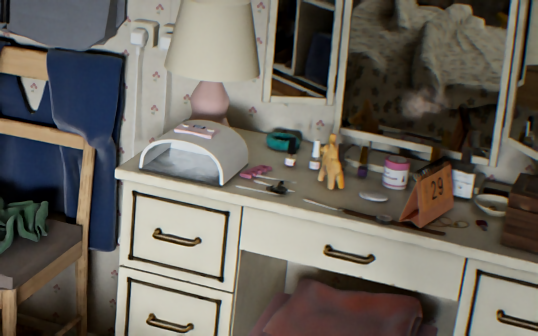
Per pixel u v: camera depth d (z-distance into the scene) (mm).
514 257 2287
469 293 2374
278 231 2545
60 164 3227
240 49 2695
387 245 2430
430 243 2364
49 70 3060
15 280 2865
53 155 3231
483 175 2671
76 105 3045
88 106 3032
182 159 2720
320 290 2748
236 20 2675
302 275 3036
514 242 2323
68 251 3108
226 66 2693
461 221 2449
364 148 2636
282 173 2675
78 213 3150
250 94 2927
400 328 2560
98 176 3138
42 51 3093
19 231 2984
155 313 2775
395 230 2396
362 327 2610
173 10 2945
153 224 2692
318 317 2643
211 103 2794
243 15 2683
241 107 2952
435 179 2439
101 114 3029
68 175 3163
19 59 3122
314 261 2528
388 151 2800
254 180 2620
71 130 3098
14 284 2863
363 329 2600
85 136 3057
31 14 3007
